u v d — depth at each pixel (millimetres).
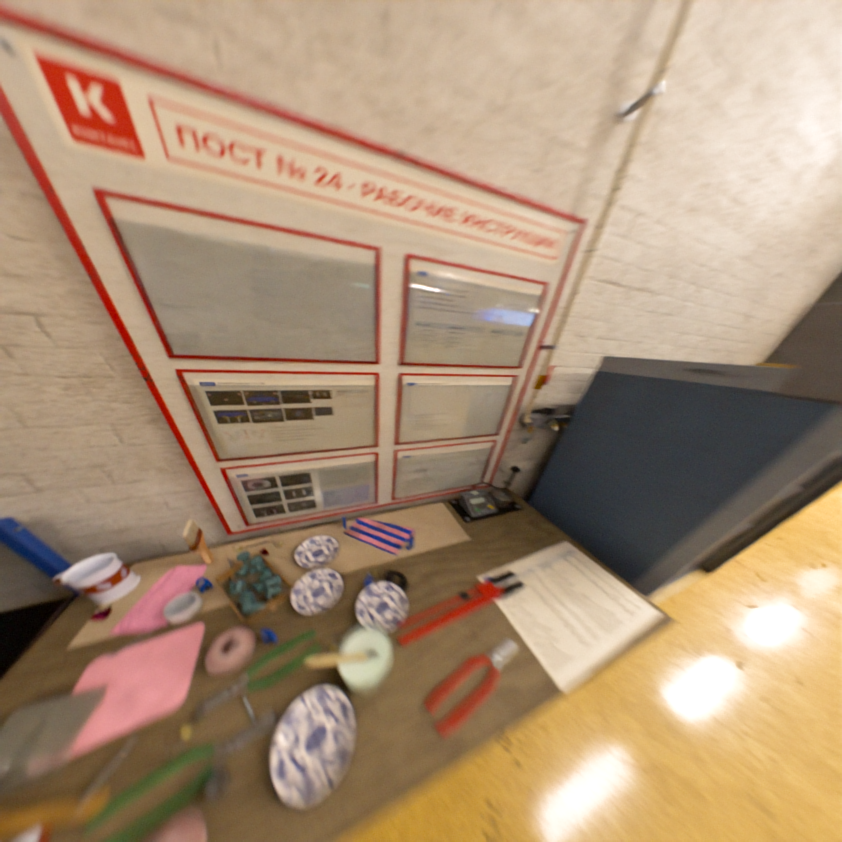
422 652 558
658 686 1041
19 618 661
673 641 1211
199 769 391
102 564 630
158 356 511
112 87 338
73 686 470
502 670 536
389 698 482
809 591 1534
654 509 760
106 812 348
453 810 733
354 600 659
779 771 843
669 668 1104
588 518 964
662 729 921
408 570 756
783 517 1275
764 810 767
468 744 433
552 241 665
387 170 478
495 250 627
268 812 360
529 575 765
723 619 1331
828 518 2304
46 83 322
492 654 563
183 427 599
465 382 817
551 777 801
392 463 907
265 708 459
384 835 689
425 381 761
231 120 386
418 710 469
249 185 428
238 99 376
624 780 805
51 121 337
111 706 448
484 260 631
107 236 405
